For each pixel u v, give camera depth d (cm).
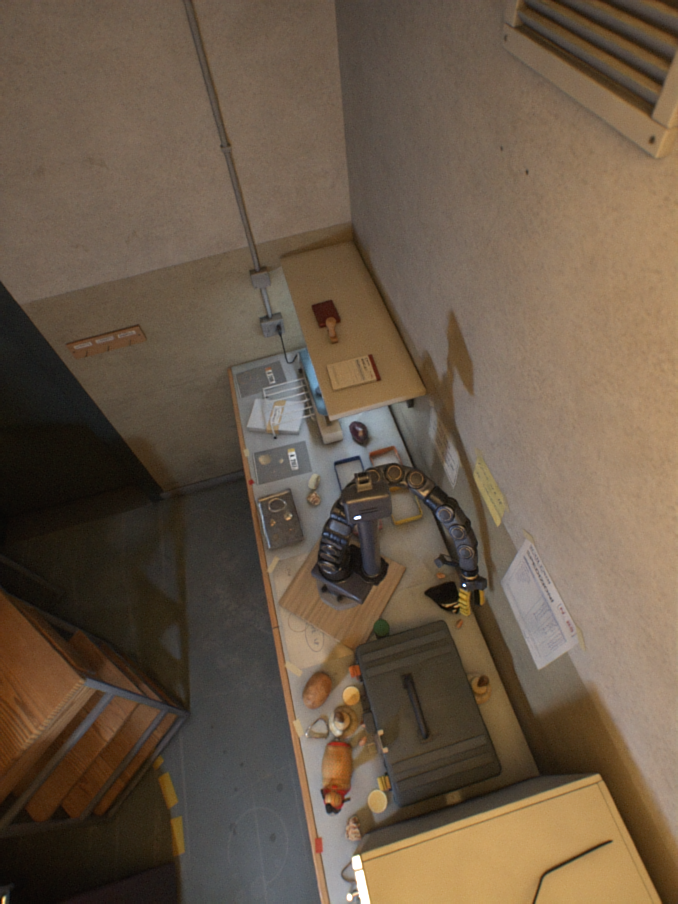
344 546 122.8
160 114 142.0
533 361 78.6
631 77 44.5
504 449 99.5
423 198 106.5
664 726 69.1
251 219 174.0
